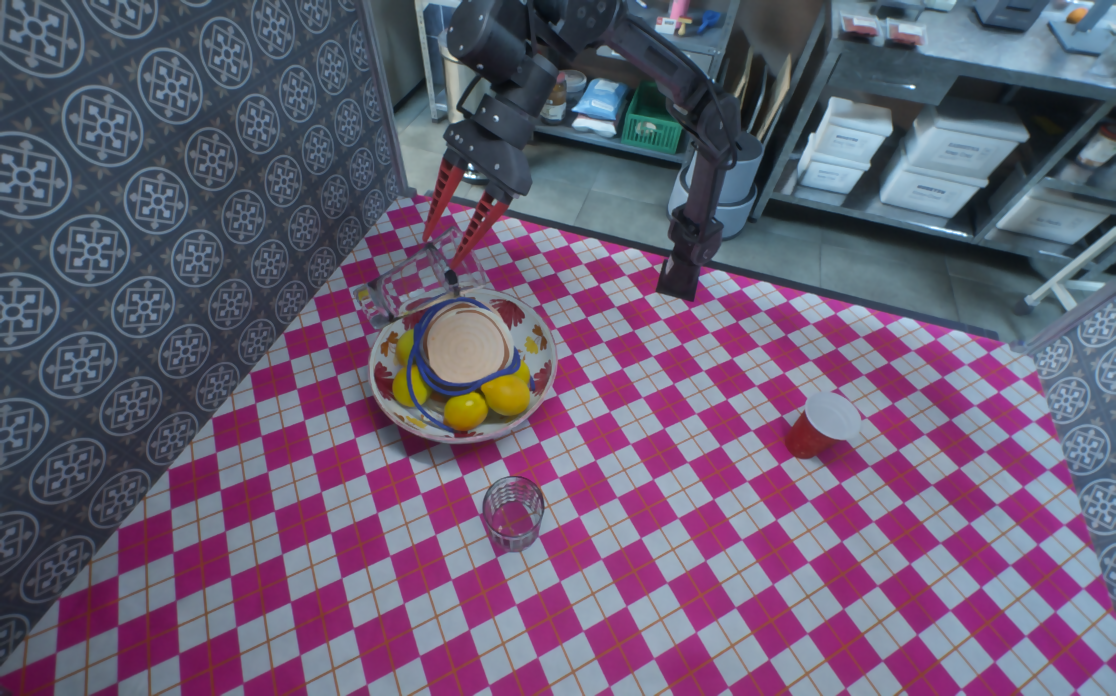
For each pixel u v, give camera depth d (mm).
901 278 2343
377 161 1044
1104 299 824
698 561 702
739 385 883
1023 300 2207
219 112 667
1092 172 2004
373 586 666
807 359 923
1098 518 740
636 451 799
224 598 651
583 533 719
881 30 1903
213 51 635
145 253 625
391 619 644
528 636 639
